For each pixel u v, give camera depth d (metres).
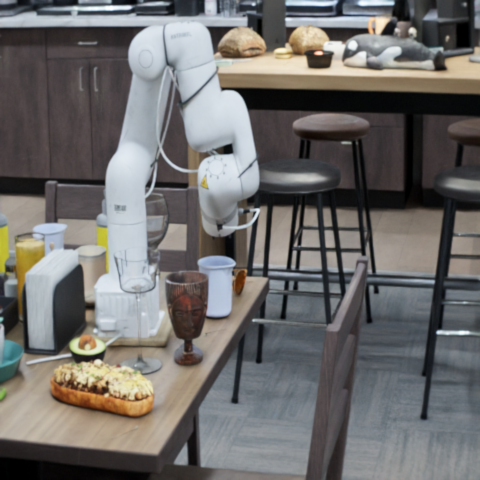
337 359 2.143
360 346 4.841
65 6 7.286
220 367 2.330
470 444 3.971
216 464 3.889
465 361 4.659
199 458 3.132
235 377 4.332
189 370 2.261
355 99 4.645
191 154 4.457
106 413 2.083
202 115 2.333
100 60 6.982
